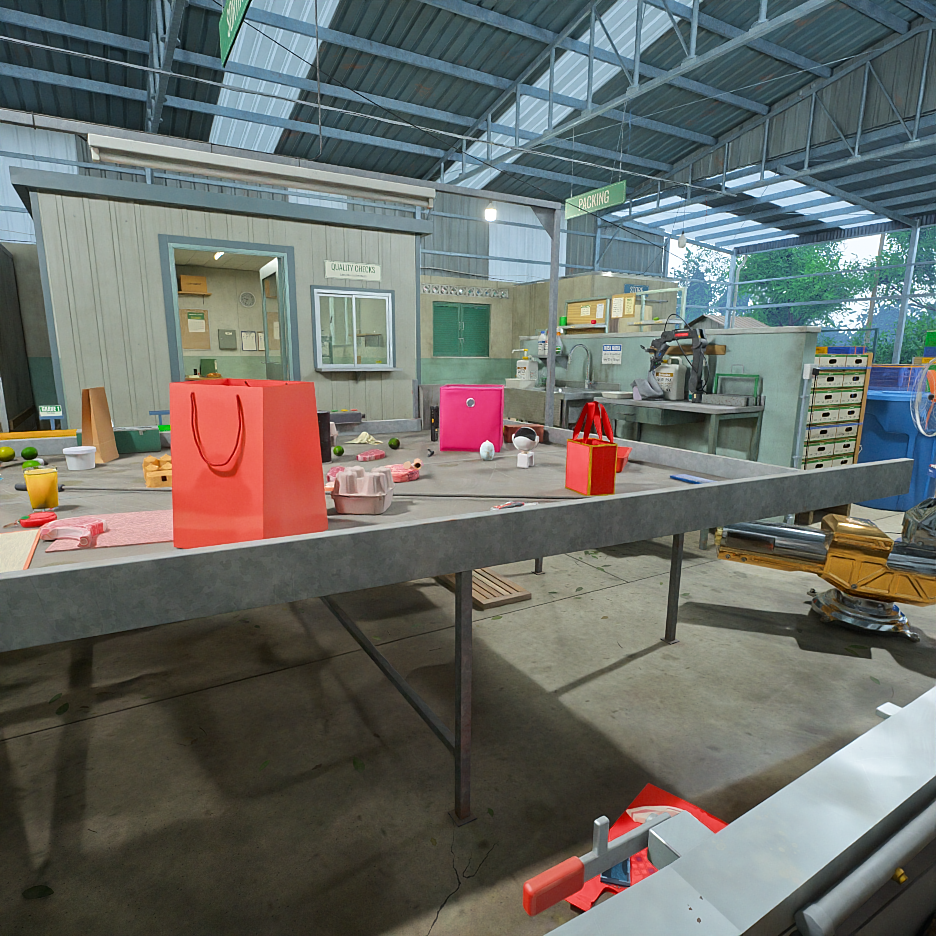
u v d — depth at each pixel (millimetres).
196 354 9559
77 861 1352
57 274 5028
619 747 1757
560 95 8837
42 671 2153
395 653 2299
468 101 8823
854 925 540
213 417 1229
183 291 9109
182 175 9195
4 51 6988
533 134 9826
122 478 2032
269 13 6756
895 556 2459
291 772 1643
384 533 1230
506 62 8027
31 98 7856
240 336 9840
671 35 7797
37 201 4869
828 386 3875
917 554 2445
